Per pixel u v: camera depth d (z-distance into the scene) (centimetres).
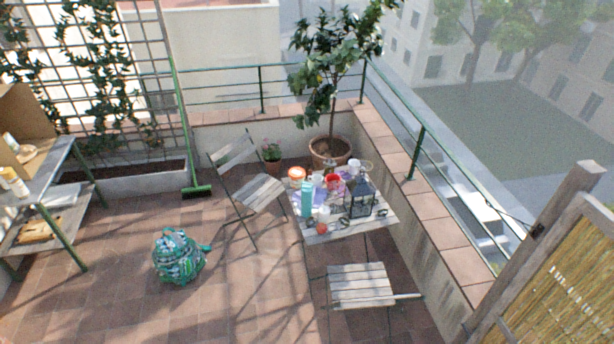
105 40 252.3
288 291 248.2
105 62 259.4
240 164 360.6
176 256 239.7
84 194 279.9
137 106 606.7
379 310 237.5
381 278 205.7
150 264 265.2
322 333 225.1
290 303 241.2
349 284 201.5
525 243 133.4
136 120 295.8
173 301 241.8
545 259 121.0
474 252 210.1
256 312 236.0
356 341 221.3
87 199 275.5
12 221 262.2
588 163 107.9
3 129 248.0
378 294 196.7
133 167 320.9
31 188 216.2
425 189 253.5
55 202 272.3
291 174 222.2
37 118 247.8
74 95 383.4
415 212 235.9
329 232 199.2
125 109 285.9
